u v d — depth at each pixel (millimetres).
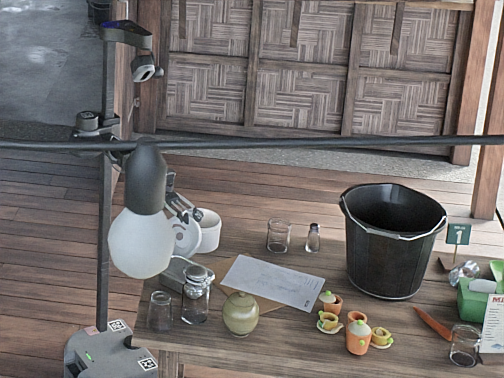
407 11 5572
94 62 7156
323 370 2795
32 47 7438
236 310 2851
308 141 602
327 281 3179
